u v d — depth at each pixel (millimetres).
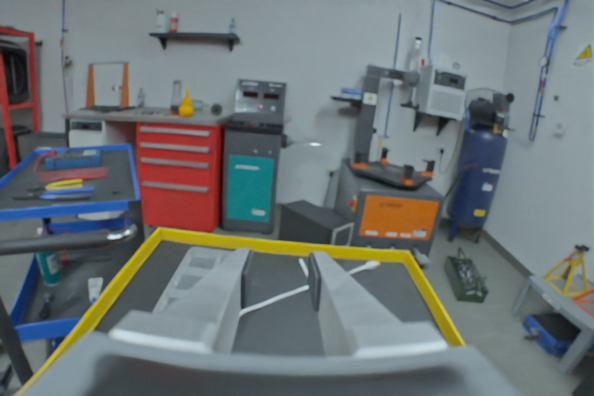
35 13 2276
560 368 1146
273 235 2405
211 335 58
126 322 57
